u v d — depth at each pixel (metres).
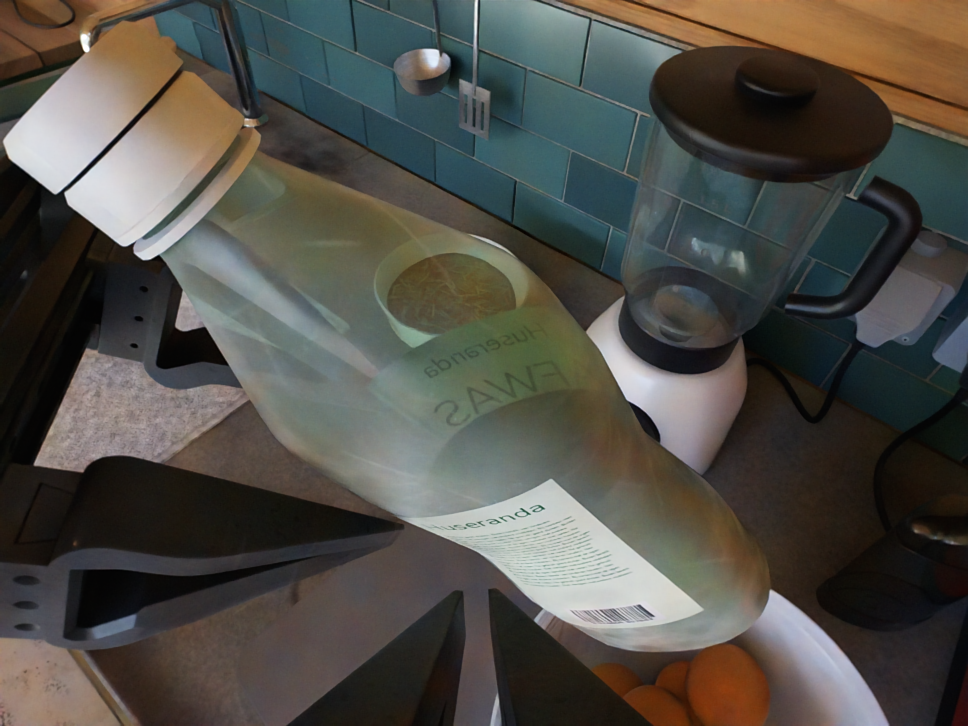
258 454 0.615
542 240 0.874
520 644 0.083
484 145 0.824
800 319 0.672
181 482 0.124
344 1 0.837
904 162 0.519
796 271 0.640
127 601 0.138
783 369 0.735
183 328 0.717
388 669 0.078
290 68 1.012
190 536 0.119
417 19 0.772
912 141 0.507
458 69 0.776
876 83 0.512
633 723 0.064
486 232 0.867
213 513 0.126
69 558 0.107
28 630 0.127
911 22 0.473
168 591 0.139
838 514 0.600
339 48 0.900
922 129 0.501
